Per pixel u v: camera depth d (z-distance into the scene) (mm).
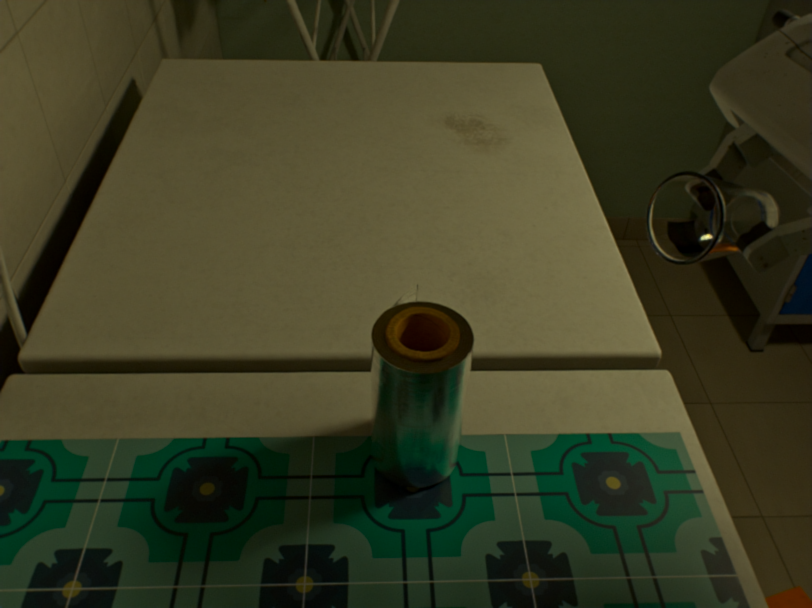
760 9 1750
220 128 910
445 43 1778
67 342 629
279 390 596
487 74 1047
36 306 769
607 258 738
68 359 618
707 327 1920
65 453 541
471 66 1065
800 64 416
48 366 622
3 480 523
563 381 612
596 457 552
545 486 532
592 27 1765
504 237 759
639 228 2165
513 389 604
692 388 1758
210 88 990
